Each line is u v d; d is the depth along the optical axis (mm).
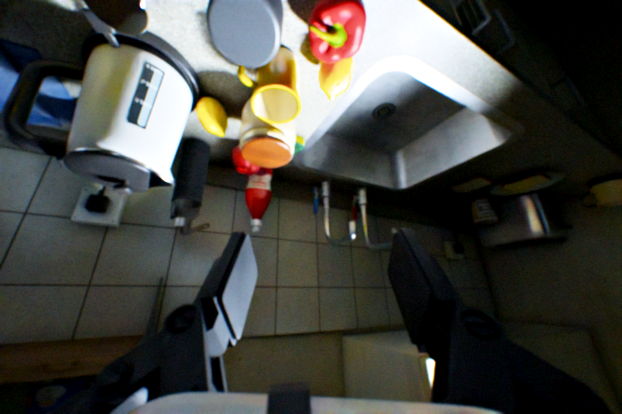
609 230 885
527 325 962
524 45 762
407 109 729
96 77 325
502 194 910
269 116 412
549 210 877
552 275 1002
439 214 1189
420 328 81
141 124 331
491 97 479
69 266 504
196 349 66
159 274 572
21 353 360
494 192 895
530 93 470
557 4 1080
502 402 51
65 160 306
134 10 273
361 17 283
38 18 339
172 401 51
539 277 1037
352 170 826
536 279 1045
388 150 940
